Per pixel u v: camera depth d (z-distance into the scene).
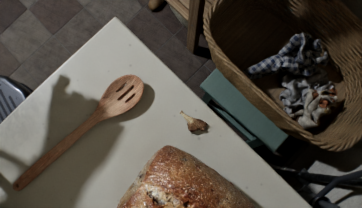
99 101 0.552
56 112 0.562
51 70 1.453
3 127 0.557
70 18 1.495
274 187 0.541
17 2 1.509
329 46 0.955
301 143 1.400
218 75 1.016
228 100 1.002
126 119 0.560
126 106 0.550
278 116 0.823
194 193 0.445
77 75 0.573
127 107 0.549
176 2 1.187
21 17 1.496
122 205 0.475
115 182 0.542
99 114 0.548
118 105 0.555
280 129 0.987
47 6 1.505
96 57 0.579
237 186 0.542
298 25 0.990
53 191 0.539
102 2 1.509
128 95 0.557
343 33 0.878
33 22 1.492
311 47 0.910
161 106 0.564
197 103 0.565
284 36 1.026
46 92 0.568
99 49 0.582
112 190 0.540
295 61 0.914
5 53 1.466
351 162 0.881
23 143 0.553
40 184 0.541
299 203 0.537
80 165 0.547
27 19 1.494
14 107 1.168
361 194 0.700
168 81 0.572
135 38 0.585
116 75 0.573
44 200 0.536
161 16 1.497
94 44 0.583
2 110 1.167
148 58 0.579
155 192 0.455
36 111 0.562
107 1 1.510
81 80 0.572
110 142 0.553
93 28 1.487
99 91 0.568
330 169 0.968
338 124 0.897
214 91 1.007
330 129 0.911
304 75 1.001
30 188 0.540
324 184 0.918
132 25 1.491
